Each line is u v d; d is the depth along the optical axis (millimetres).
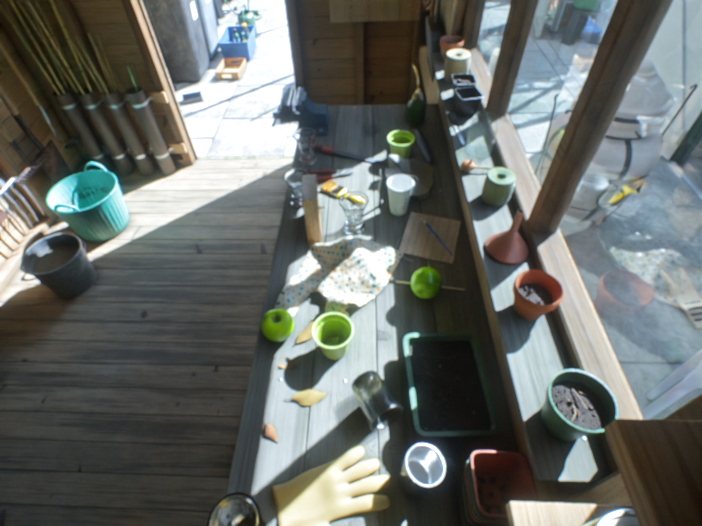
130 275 2360
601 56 620
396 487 782
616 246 2352
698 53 2511
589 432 551
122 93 2636
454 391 863
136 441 1738
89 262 2289
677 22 2582
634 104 1850
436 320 1025
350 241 1112
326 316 950
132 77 2643
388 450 827
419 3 2184
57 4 2274
